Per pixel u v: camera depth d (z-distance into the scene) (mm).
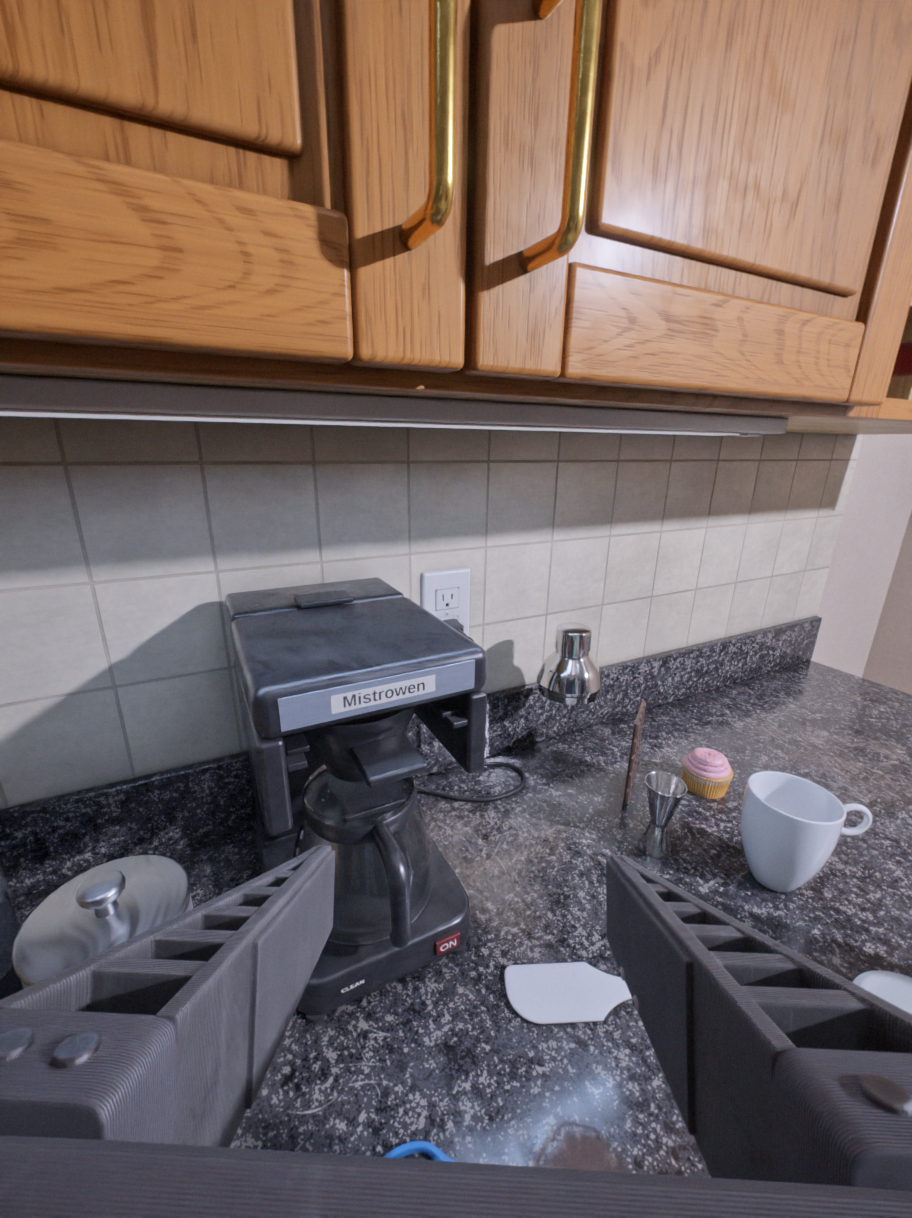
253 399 264
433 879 491
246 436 499
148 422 459
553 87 233
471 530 645
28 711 482
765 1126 59
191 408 252
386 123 208
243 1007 79
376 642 383
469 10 211
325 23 196
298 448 524
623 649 843
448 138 186
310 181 208
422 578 629
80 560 466
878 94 328
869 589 1192
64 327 181
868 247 374
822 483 965
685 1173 325
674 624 885
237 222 195
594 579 767
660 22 249
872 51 315
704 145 280
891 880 548
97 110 175
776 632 1020
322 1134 341
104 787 528
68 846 522
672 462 771
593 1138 340
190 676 540
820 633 1147
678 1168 327
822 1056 57
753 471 863
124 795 533
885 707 916
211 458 490
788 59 289
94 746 517
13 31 158
